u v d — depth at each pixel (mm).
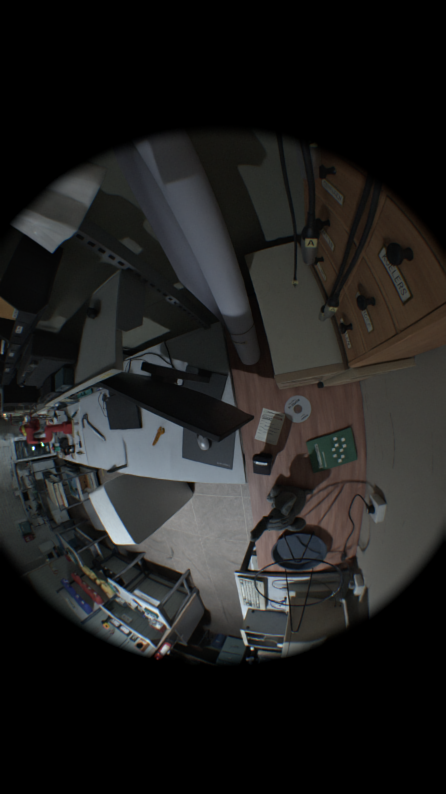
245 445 789
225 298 421
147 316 819
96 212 235
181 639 957
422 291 70
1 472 2048
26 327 205
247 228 392
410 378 276
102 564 1937
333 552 583
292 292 375
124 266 355
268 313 400
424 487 209
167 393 422
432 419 206
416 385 256
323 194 128
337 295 190
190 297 736
